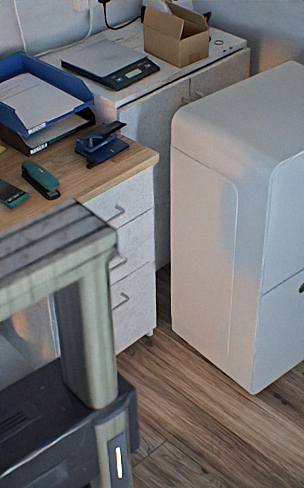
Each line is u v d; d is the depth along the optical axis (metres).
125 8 2.822
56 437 1.248
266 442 2.360
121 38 2.711
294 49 2.649
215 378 2.564
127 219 2.298
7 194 2.079
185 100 2.535
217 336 2.455
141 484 2.252
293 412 2.447
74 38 2.712
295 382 2.543
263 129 2.071
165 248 2.863
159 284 2.925
